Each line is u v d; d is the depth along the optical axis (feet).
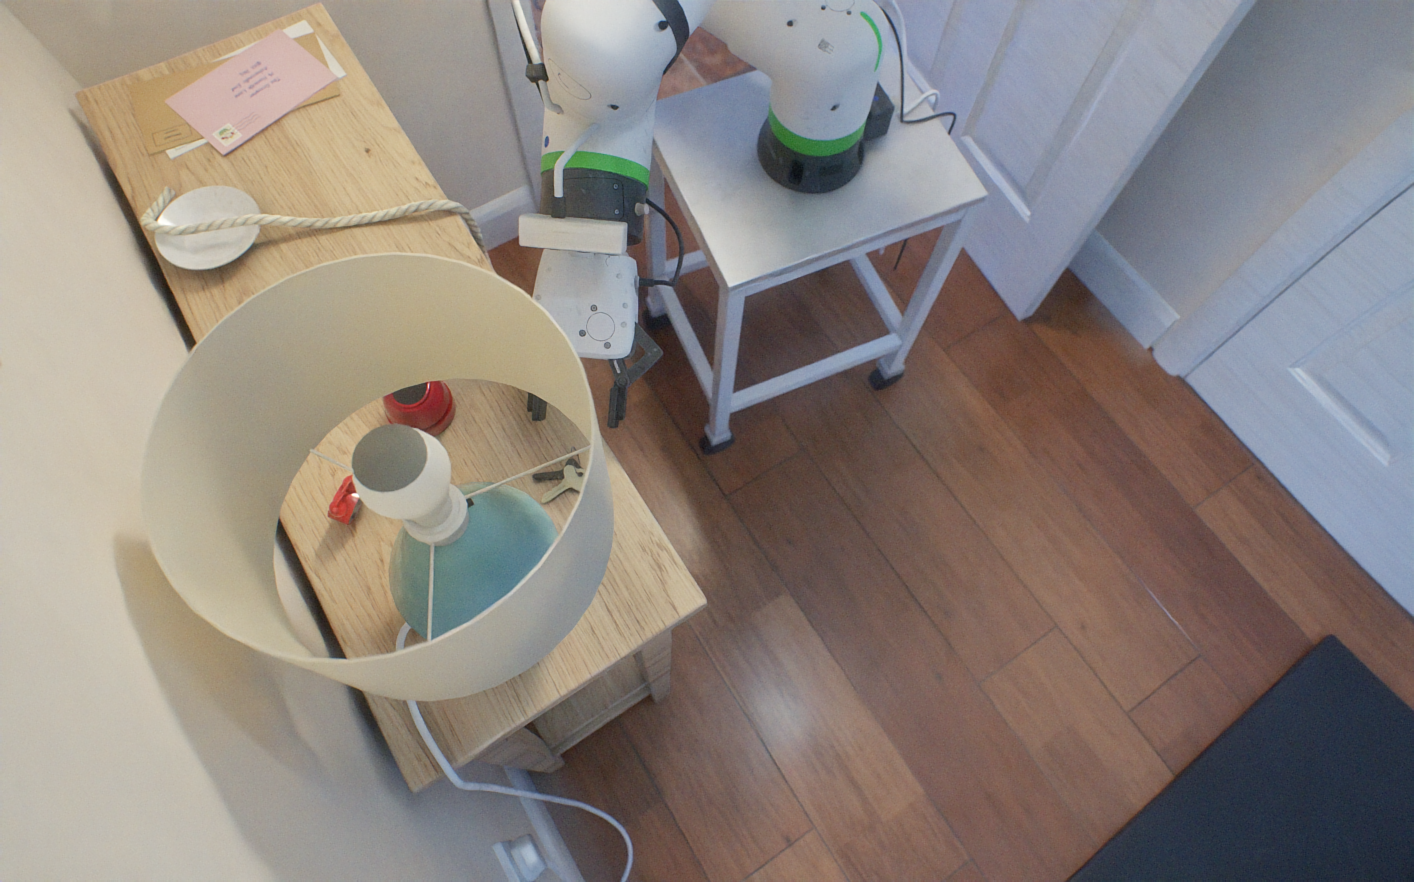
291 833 1.690
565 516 2.756
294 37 3.510
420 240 3.155
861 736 5.018
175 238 3.069
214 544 1.797
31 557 1.364
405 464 1.711
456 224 3.189
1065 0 4.598
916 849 4.794
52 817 1.105
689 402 5.833
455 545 2.092
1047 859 4.794
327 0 4.186
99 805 1.191
